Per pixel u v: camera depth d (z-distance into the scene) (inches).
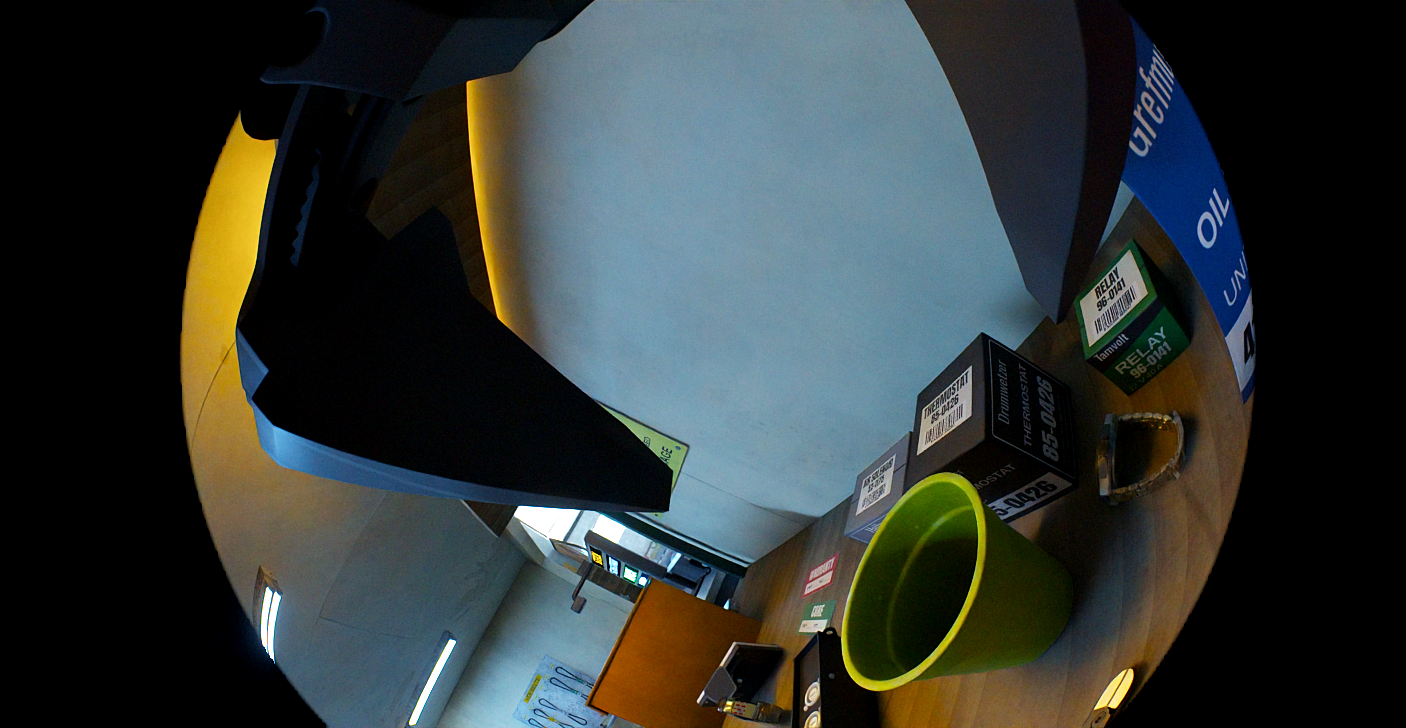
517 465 2.46
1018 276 11.58
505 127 14.73
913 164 10.80
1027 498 8.52
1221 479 2.32
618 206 15.90
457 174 15.71
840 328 16.16
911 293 13.85
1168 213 2.12
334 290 1.97
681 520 38.10
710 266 16.42
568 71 12.20
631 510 3.07
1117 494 5.33
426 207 14.83
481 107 14.27
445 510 83.41
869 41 8.73
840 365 17.49
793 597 23.87
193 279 9.39
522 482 2.42
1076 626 5.08
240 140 10.61
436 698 93.21
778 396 20.37
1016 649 5.22
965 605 4.91
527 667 128.21
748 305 17.11
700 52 10.59
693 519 36.69
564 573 154.67
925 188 11.15
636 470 3.19
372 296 2.20
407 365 2.21
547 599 149.74
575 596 63.16
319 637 36.02
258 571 22.34
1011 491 8.57
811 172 12.28
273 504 29.78
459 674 113.30
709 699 18.60
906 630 7.85
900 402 17.62
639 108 12.60
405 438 1.97
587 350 23.78
